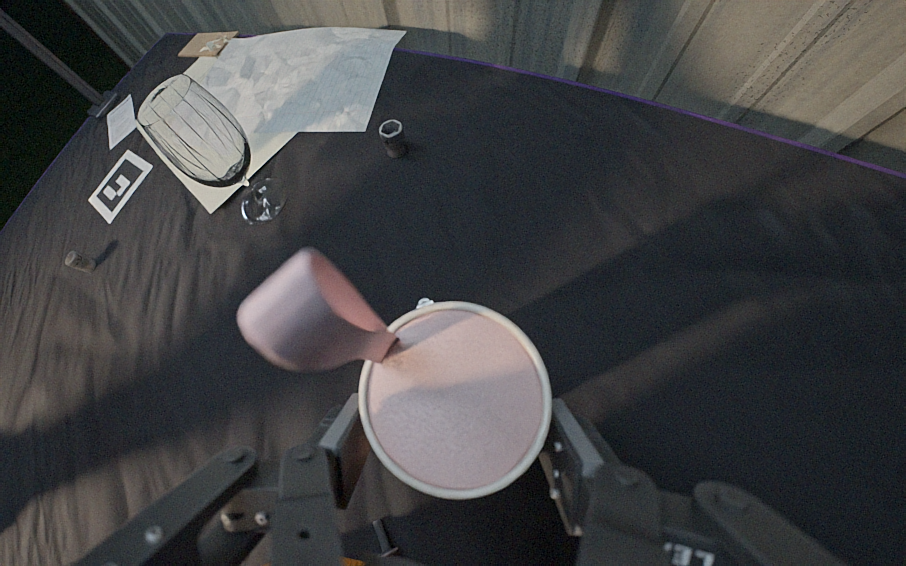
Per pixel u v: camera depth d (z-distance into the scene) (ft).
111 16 3.207
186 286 1.010
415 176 0.917
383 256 0.851
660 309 0.613
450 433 0.293
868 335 0.469
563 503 0.246
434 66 1.072
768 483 0.448
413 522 0.602
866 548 0.370
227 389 0.833
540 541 0.527
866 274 0.502
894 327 0.457
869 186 0.550
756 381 0.510
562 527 0.526
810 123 0.885
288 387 0.789
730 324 0.559
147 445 0.836
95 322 1.085
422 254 0.823
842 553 0.378
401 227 0.868
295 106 1.187
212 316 0.935
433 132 0.959
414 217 0.868
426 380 0.318
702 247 0.627
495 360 0.308
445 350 0.325
